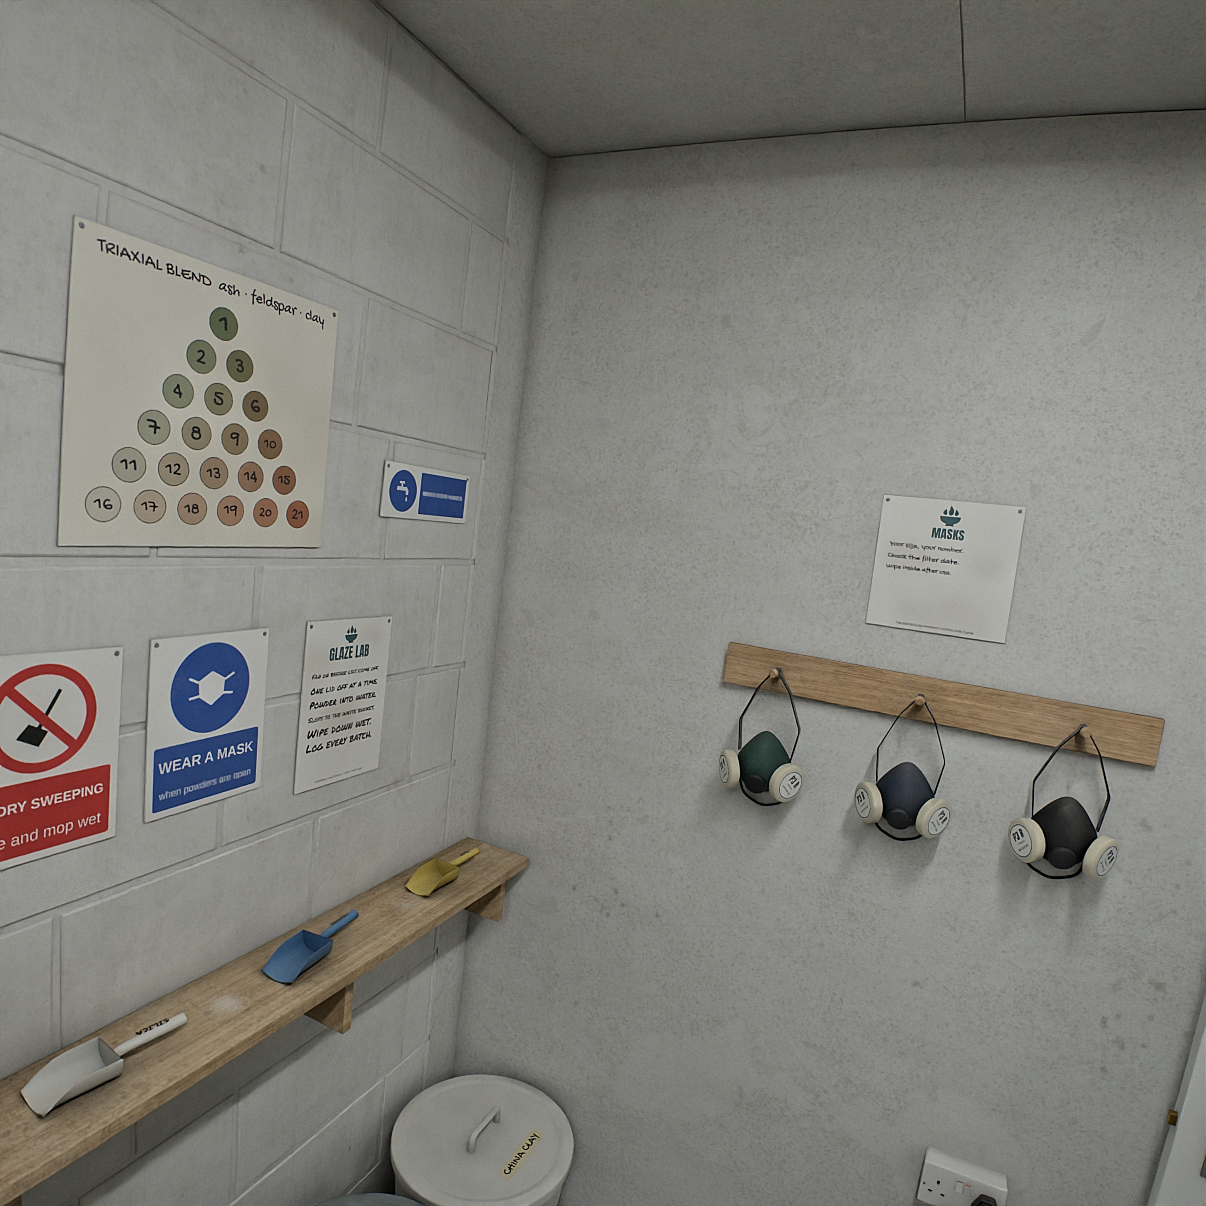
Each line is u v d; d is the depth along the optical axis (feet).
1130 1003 4.256
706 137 4.998
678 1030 5.469
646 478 5.369
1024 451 4.370
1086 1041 4.360
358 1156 5.341
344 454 4.274
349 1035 5.066
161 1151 3.809
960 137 4.416
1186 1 3.161
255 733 3.990
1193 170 3.938
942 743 4.636
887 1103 4.865
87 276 2.894
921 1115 4.777
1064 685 4.340
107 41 2.806
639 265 5.312
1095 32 3.464
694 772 5.324
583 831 5.717
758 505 5.045
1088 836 4.094
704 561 5.221
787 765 4.741
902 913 4.778
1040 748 4.408
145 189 3.046
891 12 3.553
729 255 5.041
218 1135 4.144
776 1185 5.208
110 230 2.940
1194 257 3.962
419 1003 5.763
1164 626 4.116
